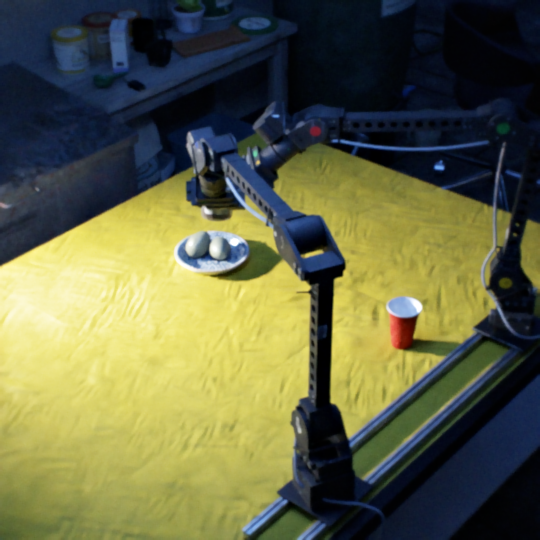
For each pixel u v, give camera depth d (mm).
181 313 2815
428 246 3054
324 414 2161
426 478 2381
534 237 3082
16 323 2792
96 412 2508
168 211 3233
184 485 2314
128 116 3752
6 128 3418
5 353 2692
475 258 3001
